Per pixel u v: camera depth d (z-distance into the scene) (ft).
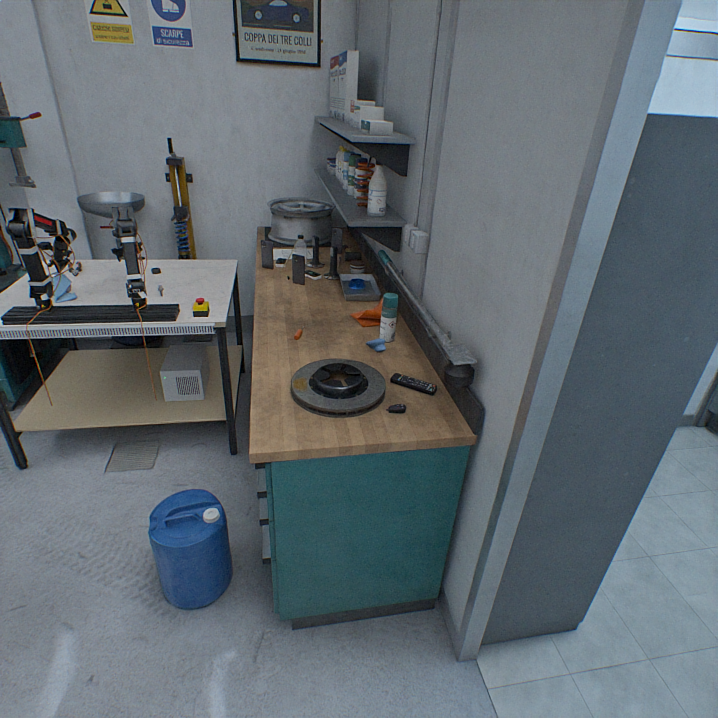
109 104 9.847
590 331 3.665
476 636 5.396
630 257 3.396
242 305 12.570
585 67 3.007
